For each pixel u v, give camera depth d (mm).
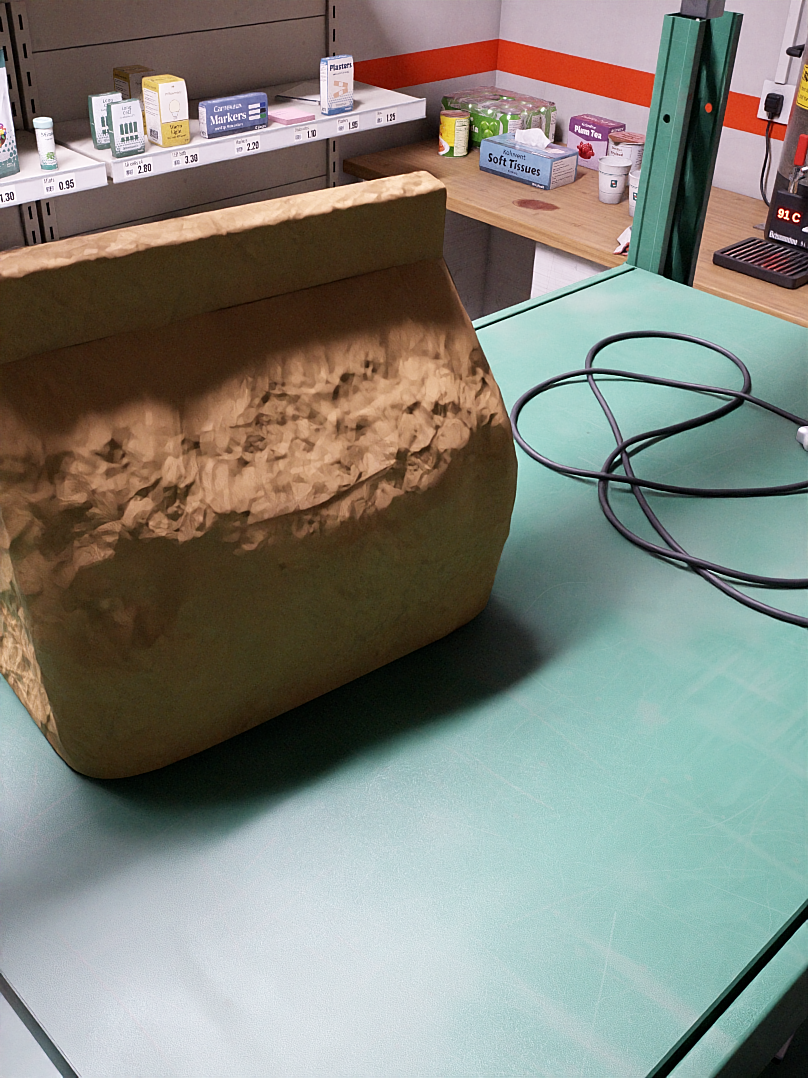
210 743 451
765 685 501
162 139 2098
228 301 432
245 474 422
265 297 442
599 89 2891
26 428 385
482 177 2746
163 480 402
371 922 391
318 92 2473
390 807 435
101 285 396
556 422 698
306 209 437
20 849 412
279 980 371
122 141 2030
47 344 394
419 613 490
